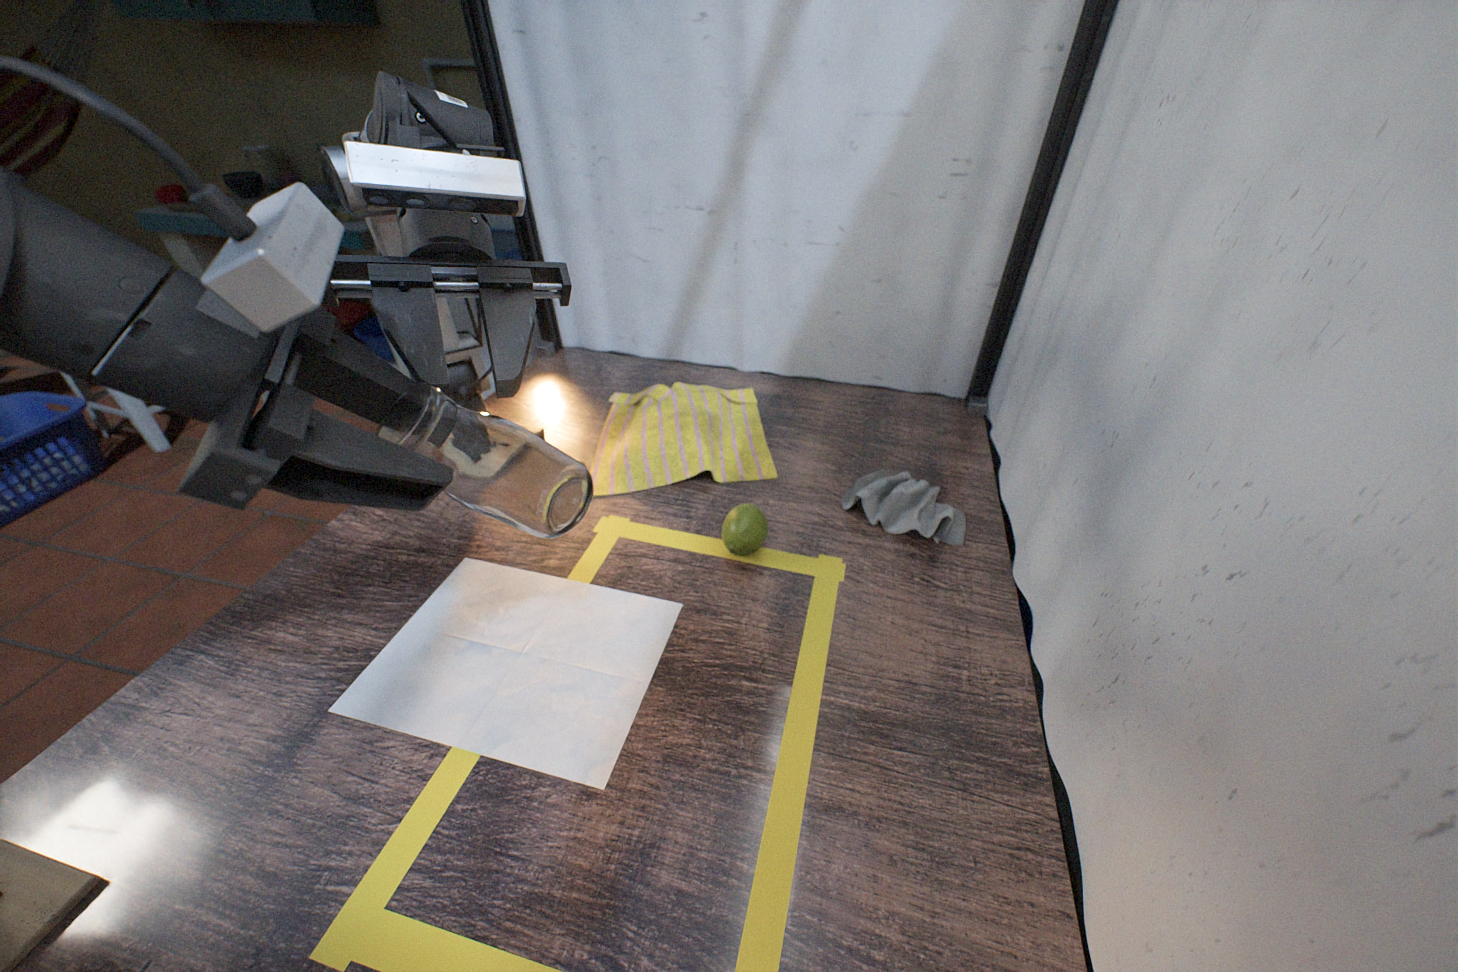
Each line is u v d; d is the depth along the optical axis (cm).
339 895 41.7
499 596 64.5
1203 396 37.5
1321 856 23.9
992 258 88.1
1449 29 24.5
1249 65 37.6
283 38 199.7
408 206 31.9
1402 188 25.0
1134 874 36.4
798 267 96.3
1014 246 83.6
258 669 56.5
